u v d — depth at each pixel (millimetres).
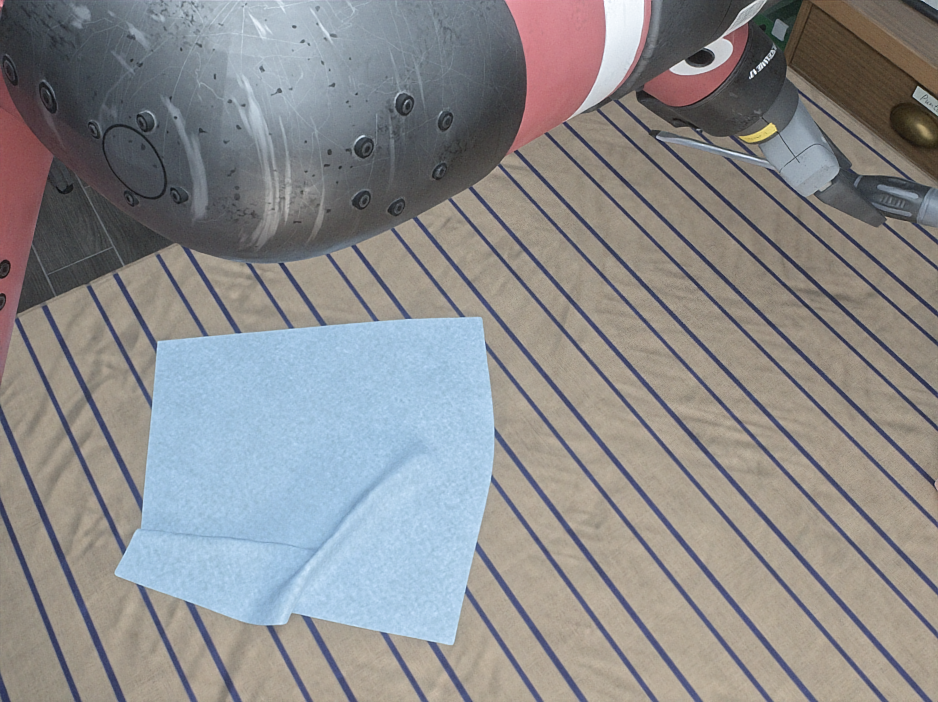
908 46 1306
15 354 998
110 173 236
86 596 848
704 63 595
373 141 232
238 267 1068
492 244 1090
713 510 900
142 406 963
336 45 220
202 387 975
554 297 1046
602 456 933
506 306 1038
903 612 844
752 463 929
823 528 890
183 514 893
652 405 967
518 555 873
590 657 820
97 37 219
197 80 212
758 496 909
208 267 1068
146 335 1013
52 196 2341
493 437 943
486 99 256
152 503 900
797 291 1053
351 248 1085
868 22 1344
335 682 807
